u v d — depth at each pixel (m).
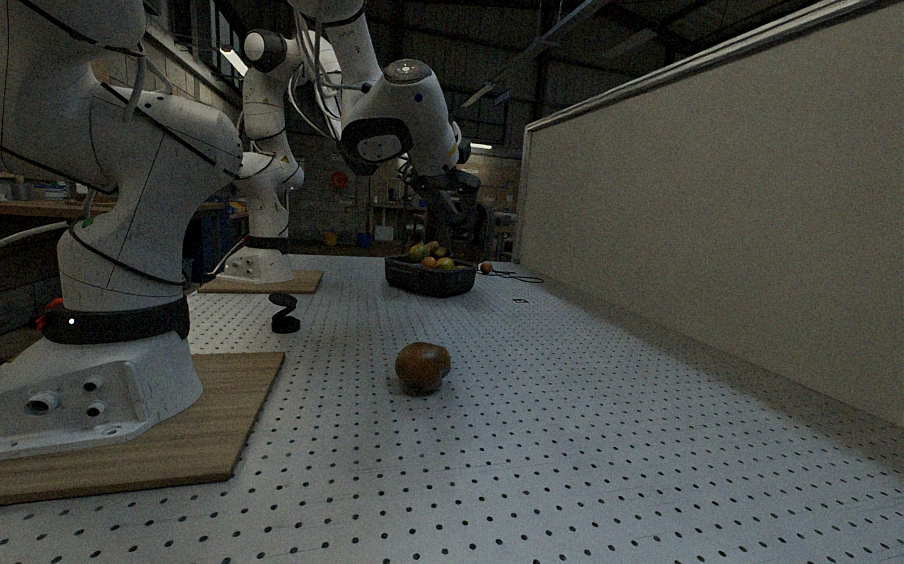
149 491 0.361
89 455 0.385
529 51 4.528
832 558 0.347
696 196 0.967
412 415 0.523
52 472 0.360
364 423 0.496
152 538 0.314
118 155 0.389
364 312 0.967
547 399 0.597
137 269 0.417
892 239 0.610
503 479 0.414
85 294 0.401
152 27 3.036
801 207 0.737
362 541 0.327
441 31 7.892
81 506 0.339
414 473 0.413
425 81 0.535
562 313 1.105
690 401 0.627
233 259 1.144
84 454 0.386
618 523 0.372
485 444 0.472
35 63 0.322
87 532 0.315
